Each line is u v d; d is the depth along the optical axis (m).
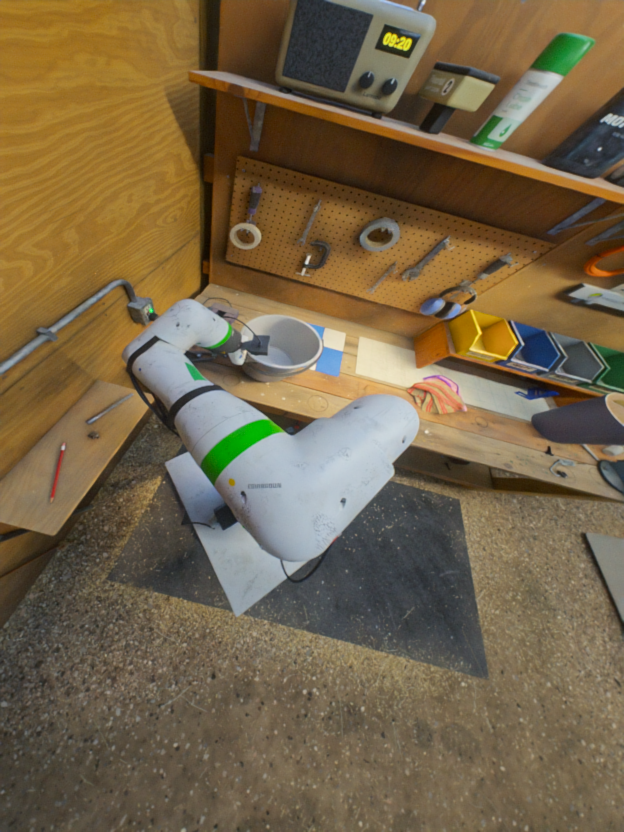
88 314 0.652
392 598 1.282
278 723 0.985
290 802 0.886
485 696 1.129
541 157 0.615
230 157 0.776
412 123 0.616
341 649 1.140
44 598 1.079
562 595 1.425
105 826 0.805
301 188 0.788
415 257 0.902
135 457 1.476
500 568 1.453
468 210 0.751
